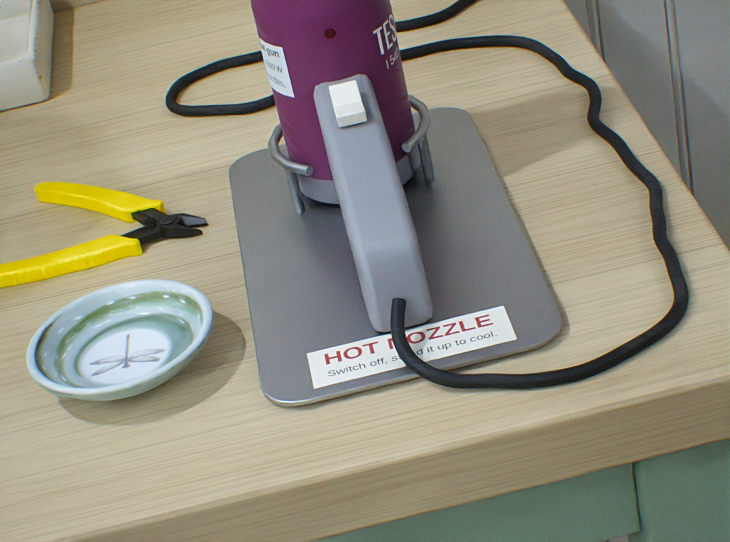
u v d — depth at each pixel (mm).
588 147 914
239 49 1117
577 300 791
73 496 735
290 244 874
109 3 1234
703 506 801
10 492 746
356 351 778
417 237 775
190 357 774
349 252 856
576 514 805
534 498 795
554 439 725
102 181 989
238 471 728
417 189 898
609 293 791
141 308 835
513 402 733
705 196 1442
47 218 962
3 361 840
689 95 1385
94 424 778
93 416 784
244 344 812
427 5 1120
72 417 787
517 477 733
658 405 724
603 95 963
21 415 796
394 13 1119
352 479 719
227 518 719
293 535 731
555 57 1002
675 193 856
